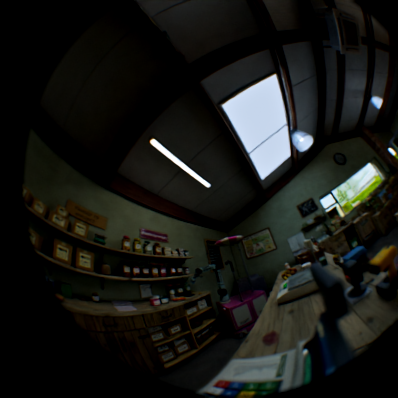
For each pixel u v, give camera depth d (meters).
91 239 0.607
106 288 0.444
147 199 1.733
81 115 0.502
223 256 3.088
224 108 1.621
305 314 0.271
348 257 0.382
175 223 2.190
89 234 0.608
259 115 1.992
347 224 2.105
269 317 0.368
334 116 2.986
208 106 1.299
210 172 2.340
